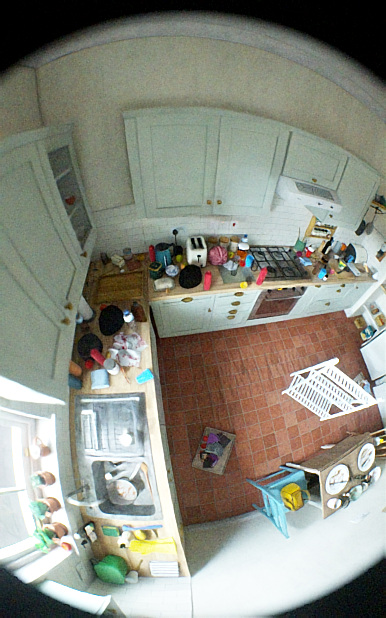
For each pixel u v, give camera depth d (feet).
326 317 8.231
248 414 6.007
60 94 1.307
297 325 7.979
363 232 5.755
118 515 2.160
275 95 1.930
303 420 5.714
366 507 1.421
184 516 3.979
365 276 5.859
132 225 5.019
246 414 6.011
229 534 2.893
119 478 2.987
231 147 2.688
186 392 6.473
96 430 3.107
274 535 2.258
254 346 7.437
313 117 2.233
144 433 3.188
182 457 5.226
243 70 1.417
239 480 4.707
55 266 2.108
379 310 6.880
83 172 3.323
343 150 2.244
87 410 3.272
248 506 4.099
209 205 3.847
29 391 1.354
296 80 1.334
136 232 5.252
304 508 3.007
